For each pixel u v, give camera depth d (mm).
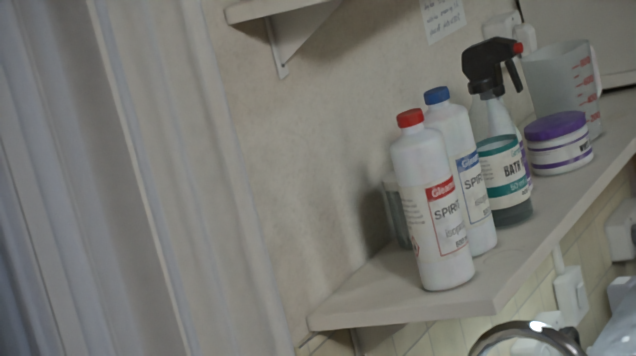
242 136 1710
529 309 2339
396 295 1752
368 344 1854
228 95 1695
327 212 1855
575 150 2029
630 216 2672
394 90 2047
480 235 1791
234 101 1704
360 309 1743
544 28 2418
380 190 1980
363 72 1976
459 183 1776
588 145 2047
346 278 1877
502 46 1935
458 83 2227
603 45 2374
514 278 1691
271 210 1745
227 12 1702
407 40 2098
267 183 1744
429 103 1778
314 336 1780
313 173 1836
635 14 2331
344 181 1900
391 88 2040
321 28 1894
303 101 1835
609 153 2064
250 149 1721
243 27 1738
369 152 1966
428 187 1683
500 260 1758
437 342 2055
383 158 1997
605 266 2649
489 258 1778
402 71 2074
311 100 1852
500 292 1654
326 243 1844
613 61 2374
